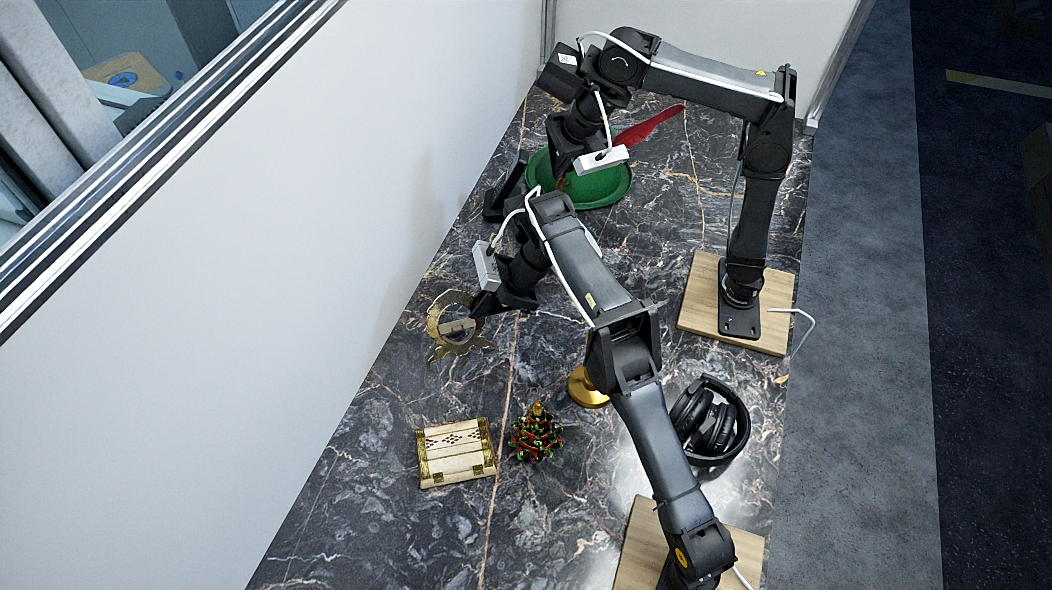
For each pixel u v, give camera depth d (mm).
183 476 695
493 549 932
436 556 926
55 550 552
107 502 596
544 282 1236
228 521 809
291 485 951
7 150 638
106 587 627
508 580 906
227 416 744
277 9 630
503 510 967
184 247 601
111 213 484
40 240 448
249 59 577
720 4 1396
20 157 641
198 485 726
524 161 1220
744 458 1016
